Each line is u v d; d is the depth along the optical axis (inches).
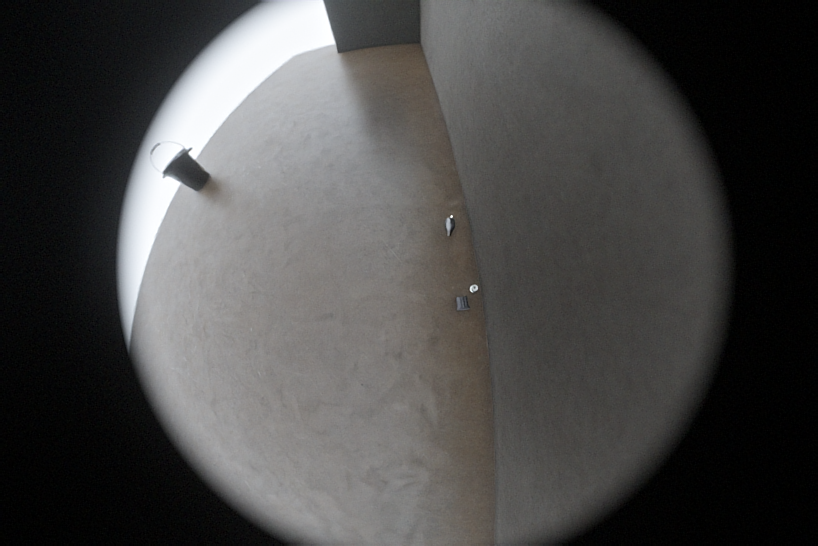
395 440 17.77
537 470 8.43
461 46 16.46
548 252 9.80
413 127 34.90
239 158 34.88
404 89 42.08
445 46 23.61
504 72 9.96
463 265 25.01
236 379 18.81
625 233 4.75
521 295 13.38
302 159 32.46
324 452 16.60
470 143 21.53
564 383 7.93
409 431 18.22
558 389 8.35
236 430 15.98
